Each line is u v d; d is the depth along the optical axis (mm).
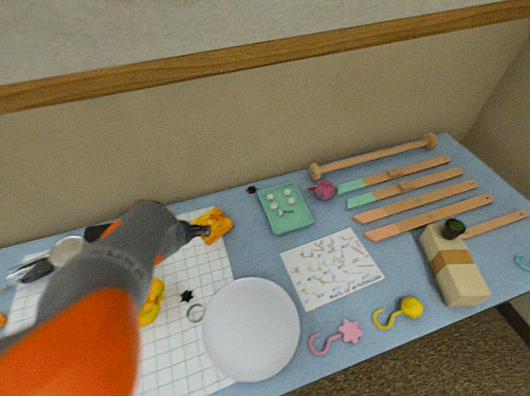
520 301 1371
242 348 736
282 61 816
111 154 862
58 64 651
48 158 807
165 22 659
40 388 209
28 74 646
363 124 1125
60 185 883
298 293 840
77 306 291
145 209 570
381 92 1033
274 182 1130
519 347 1388
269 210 1037
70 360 229
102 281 353
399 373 1331
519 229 963
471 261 801
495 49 1061
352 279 864
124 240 477
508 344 1397
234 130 944
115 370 250
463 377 1314
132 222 521
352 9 778
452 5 869
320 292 840
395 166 1171
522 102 1140
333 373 711
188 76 759
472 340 1413
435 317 788
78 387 222
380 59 927
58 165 832
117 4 607
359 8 782
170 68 729
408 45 923
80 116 751
